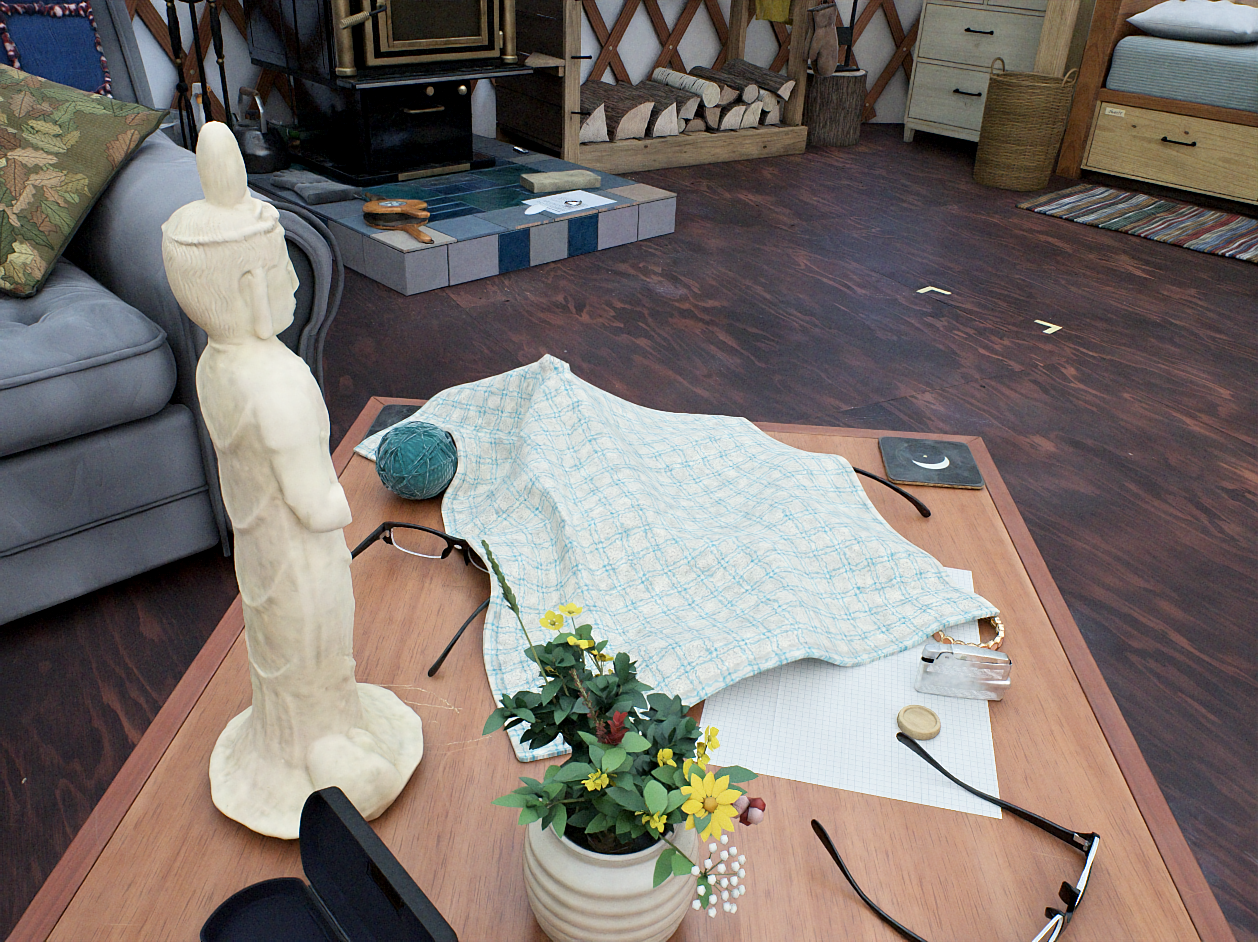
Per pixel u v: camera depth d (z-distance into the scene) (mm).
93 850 623
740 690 779
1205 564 1715
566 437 998
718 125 4203
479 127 4355
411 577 888
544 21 3663
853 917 609
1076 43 4336
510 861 633
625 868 535
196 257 497
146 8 3274
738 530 925
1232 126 3755
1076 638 853
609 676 581
